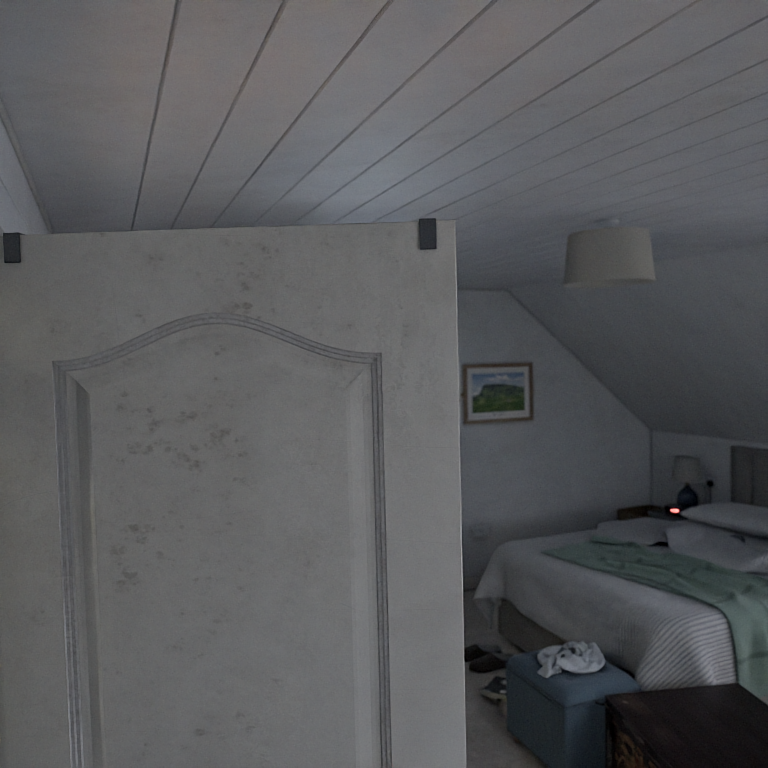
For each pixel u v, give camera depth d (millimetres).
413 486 849
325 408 852
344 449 853
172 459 862
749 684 3171
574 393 5748
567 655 3119
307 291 845
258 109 1402
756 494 4990
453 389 843
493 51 1159
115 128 1492
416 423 846
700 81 1310
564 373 5706
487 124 1529
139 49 1117
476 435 5420
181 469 862
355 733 868
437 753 862
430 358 842
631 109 1455
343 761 870
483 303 5410
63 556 873
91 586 875
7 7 974
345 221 2588
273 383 853
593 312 4940
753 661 3186
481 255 3578
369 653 868
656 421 5838
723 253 3582
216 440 859
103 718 880
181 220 2491
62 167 1778
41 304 859
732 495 5212
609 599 3441
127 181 1934
